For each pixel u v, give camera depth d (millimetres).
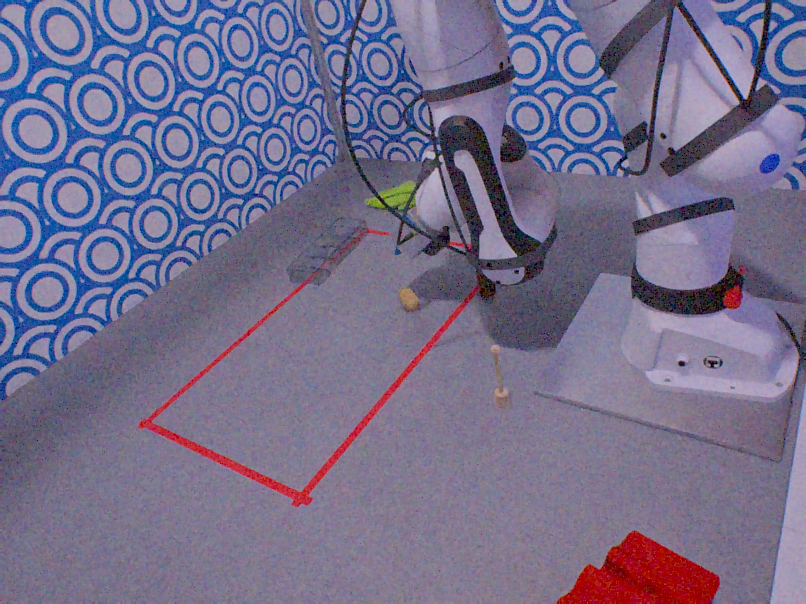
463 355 956
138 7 1159
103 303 1213
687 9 534
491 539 692
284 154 1550
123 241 1224
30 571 774
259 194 1505
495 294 1072
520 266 780
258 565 720
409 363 965
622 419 797
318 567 704
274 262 1314
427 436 835
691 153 601
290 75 1516
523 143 793
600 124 1296
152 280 1297
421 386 917
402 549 703
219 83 1345
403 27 653
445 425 845
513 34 1281
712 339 765
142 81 1194
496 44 663
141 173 1229
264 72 1445
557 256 1133
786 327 814
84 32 1085
